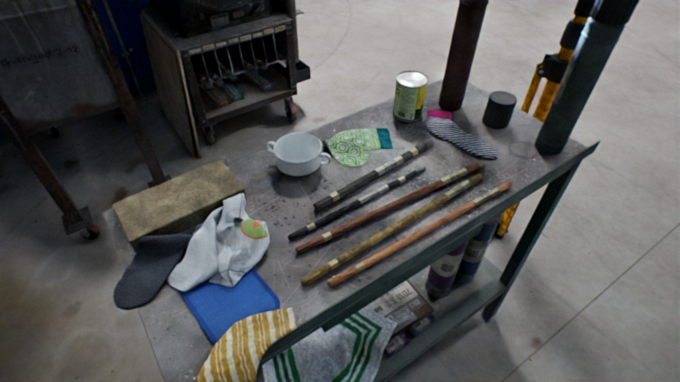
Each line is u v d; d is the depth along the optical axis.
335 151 0.936
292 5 2.044
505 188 0.845
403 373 1.364
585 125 2.371
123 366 1.384
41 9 1.211
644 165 2.116
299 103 2.549
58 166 2.126
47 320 1.505
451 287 1.325
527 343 1.436
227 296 0.671
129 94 1.500
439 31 3.306
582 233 1.793
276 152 0.884
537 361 1.391
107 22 2.228
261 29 1.957
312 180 0.876
